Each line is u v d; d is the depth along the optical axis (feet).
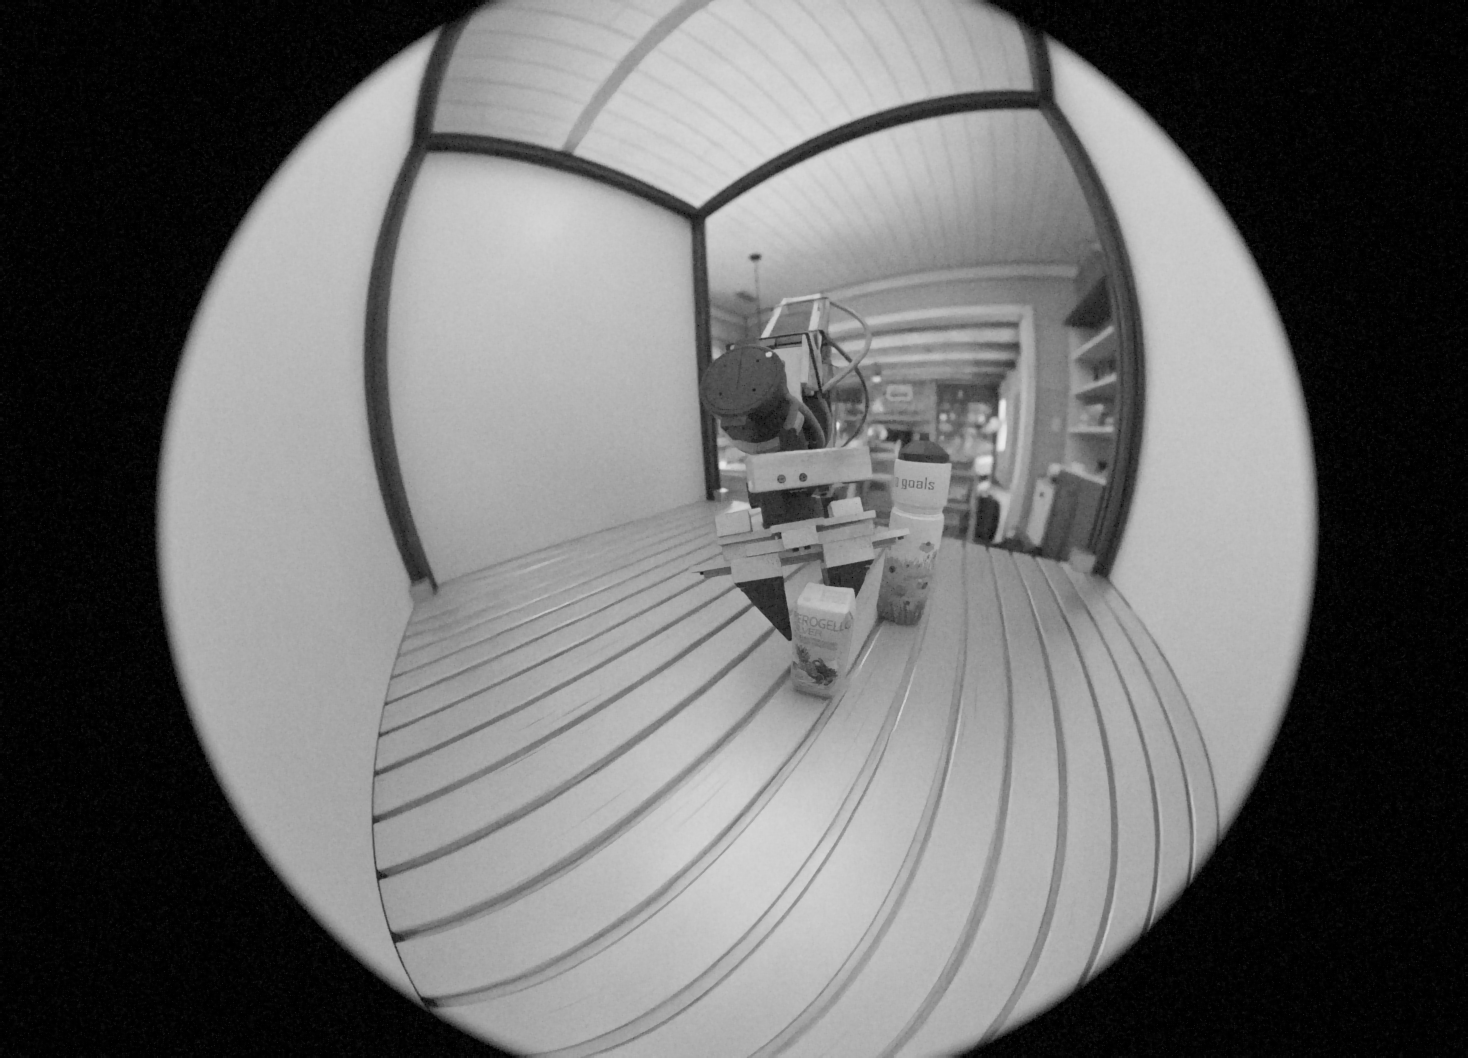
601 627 1.039
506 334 1.362
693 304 2.459
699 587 1.340
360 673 0.398
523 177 0.904
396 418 0.967
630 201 1.597
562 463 1.914
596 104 0.572
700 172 3.040
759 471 0.579
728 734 0.626
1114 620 0.598
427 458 1.176
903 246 4.940
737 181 1.607
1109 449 3.167
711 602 1.252
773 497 0.761
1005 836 0.220
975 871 0.186
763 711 0.670
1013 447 13.588
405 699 0.509
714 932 0.182
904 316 6.851
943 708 0.575
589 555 1.766
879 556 1.602
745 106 1.592
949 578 1.209
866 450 0.600
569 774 0.462
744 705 0.693
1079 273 1.994
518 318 1.384
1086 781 0.212
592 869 0.268
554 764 0.479
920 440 0.826
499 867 0.208
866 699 0.664
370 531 0.743
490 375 1.369
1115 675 0.400
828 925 0.179
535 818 0.339
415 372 0.987
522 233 1.142
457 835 0.228
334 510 0.472
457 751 0.426
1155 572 0.475
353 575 0.536
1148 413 0.517
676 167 2.845
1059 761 0.313
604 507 2.256
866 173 2.794
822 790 0.443
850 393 28.044
